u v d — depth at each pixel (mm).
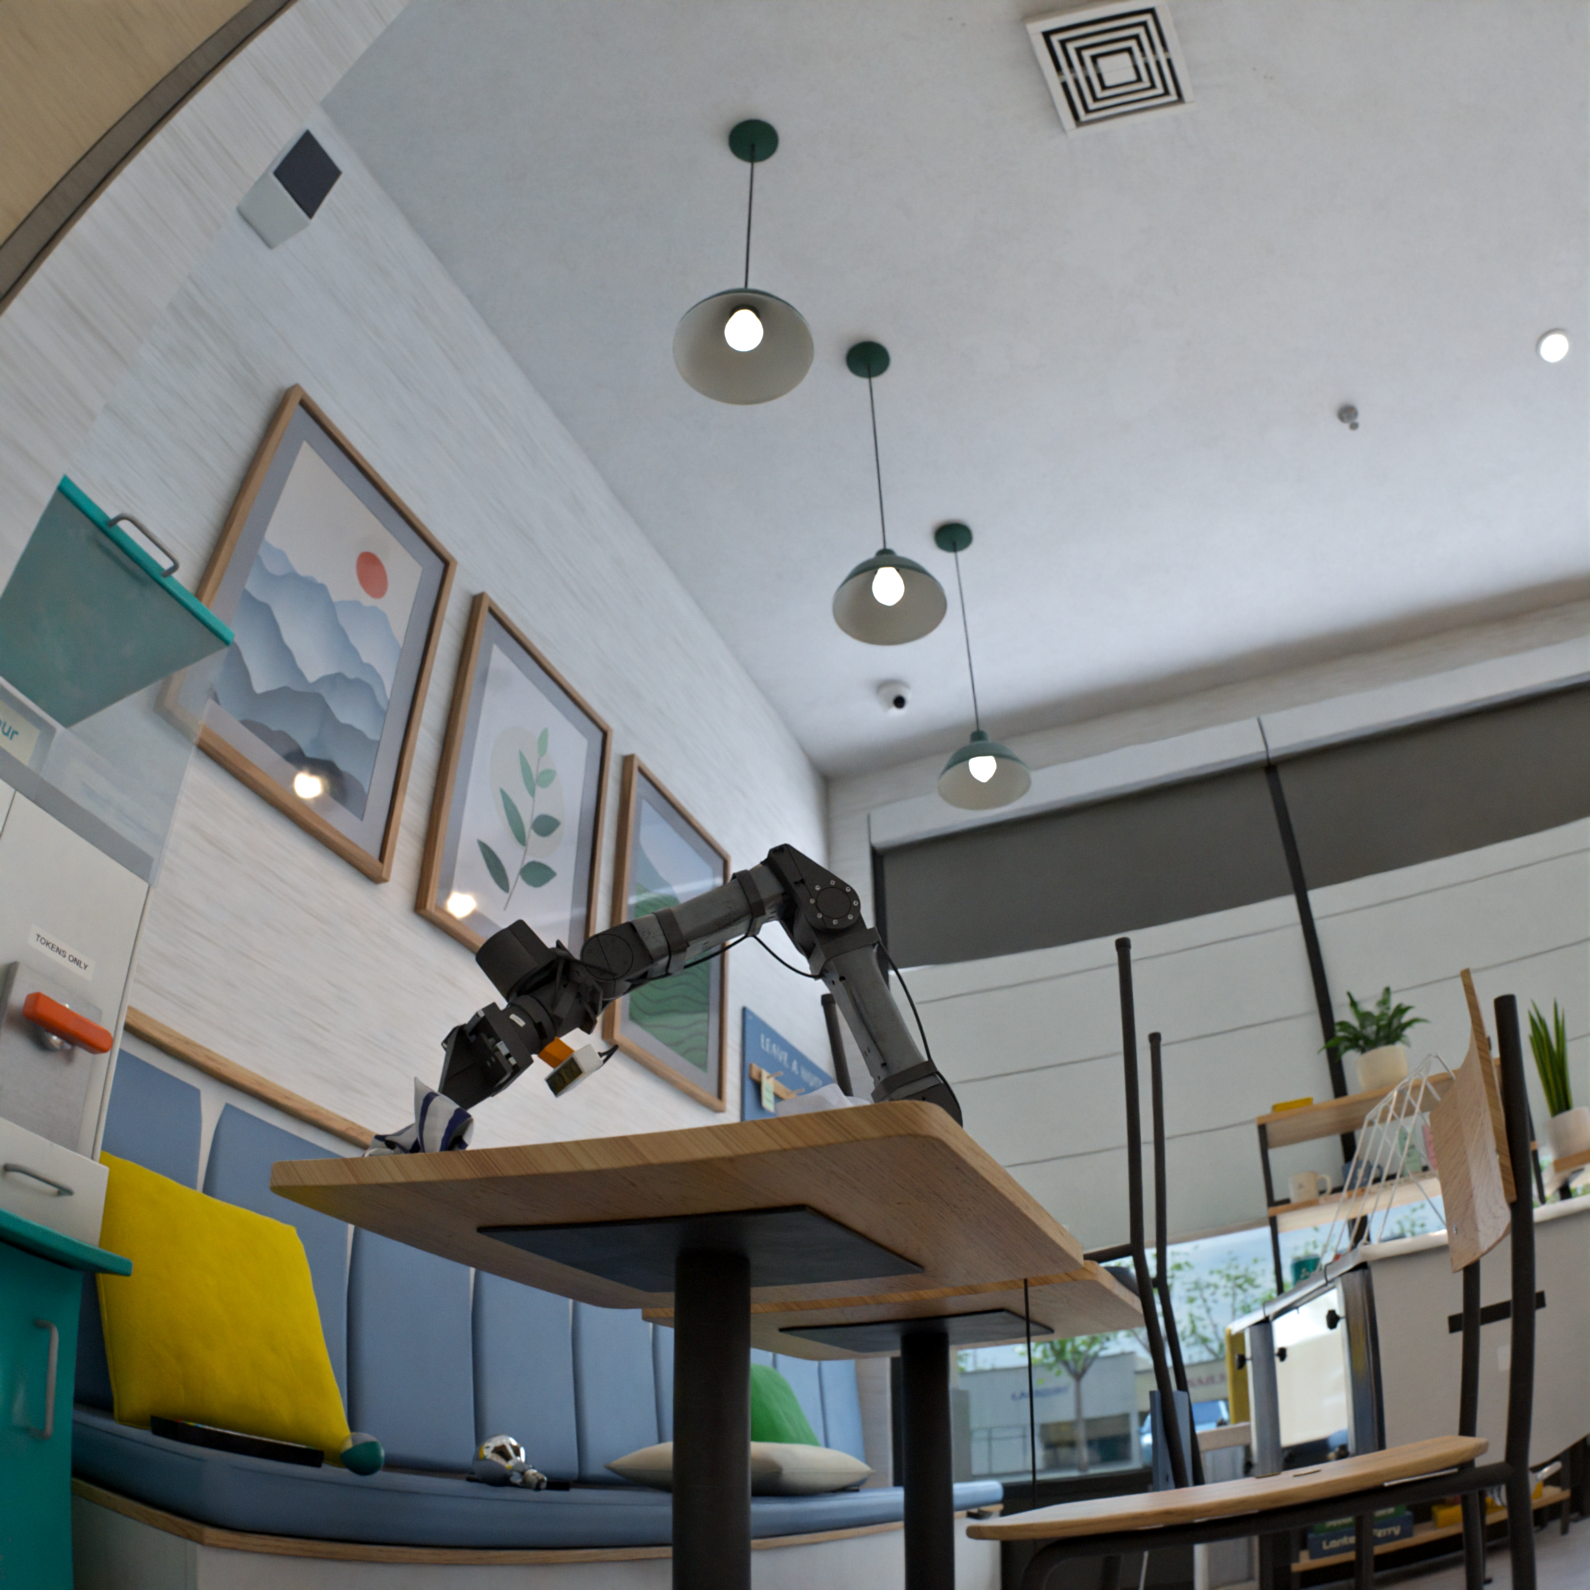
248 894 1625
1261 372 2753
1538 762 3233
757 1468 1716
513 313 2633
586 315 2652
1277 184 2266
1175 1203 3099
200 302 1694
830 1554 1797
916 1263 1117
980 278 2569
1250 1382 2049
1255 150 2195
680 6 1963
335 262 2091
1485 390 2705
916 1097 1214
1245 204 2327
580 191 2352
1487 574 3331
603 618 2946
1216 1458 2464
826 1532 1787
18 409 524
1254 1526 624
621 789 2839
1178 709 3896
